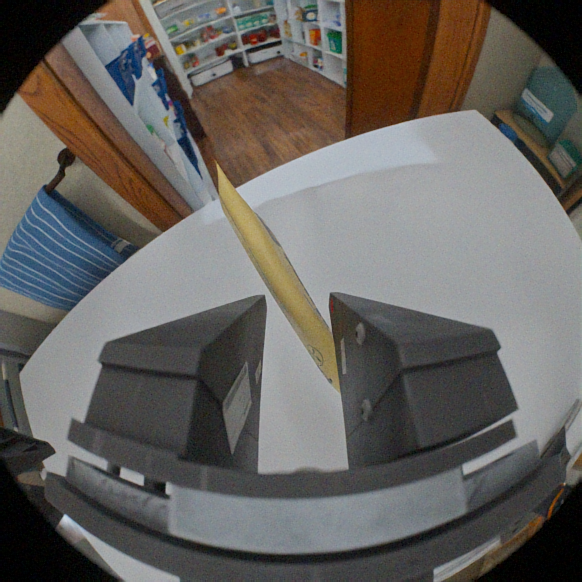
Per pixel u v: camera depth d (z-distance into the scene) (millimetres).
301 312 111
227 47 1725
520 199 299
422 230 304
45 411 292
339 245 312
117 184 332
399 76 637
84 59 135
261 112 1566
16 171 147
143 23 735
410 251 298
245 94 1703
